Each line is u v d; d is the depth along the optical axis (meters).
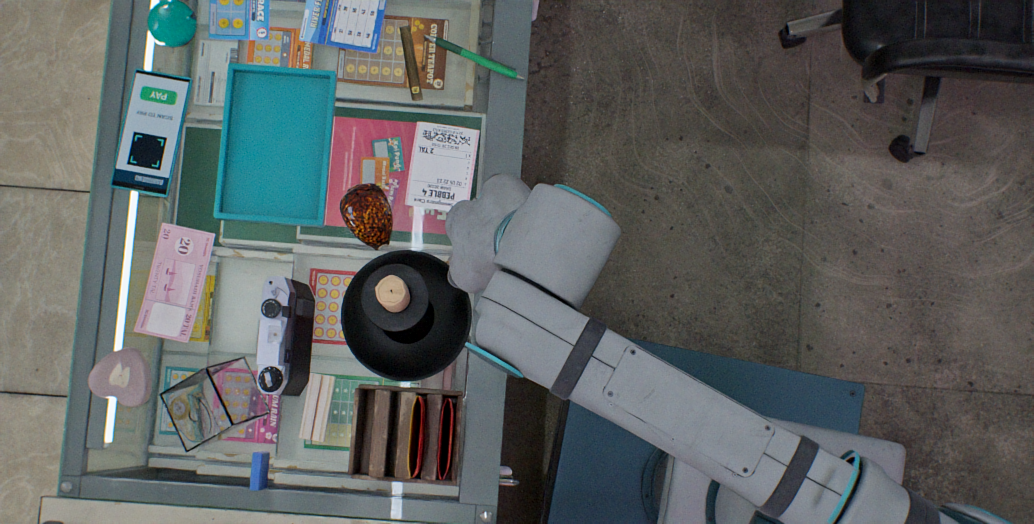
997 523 0.978
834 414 2.173
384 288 1.273
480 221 1.117
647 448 2.157
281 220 1.561
